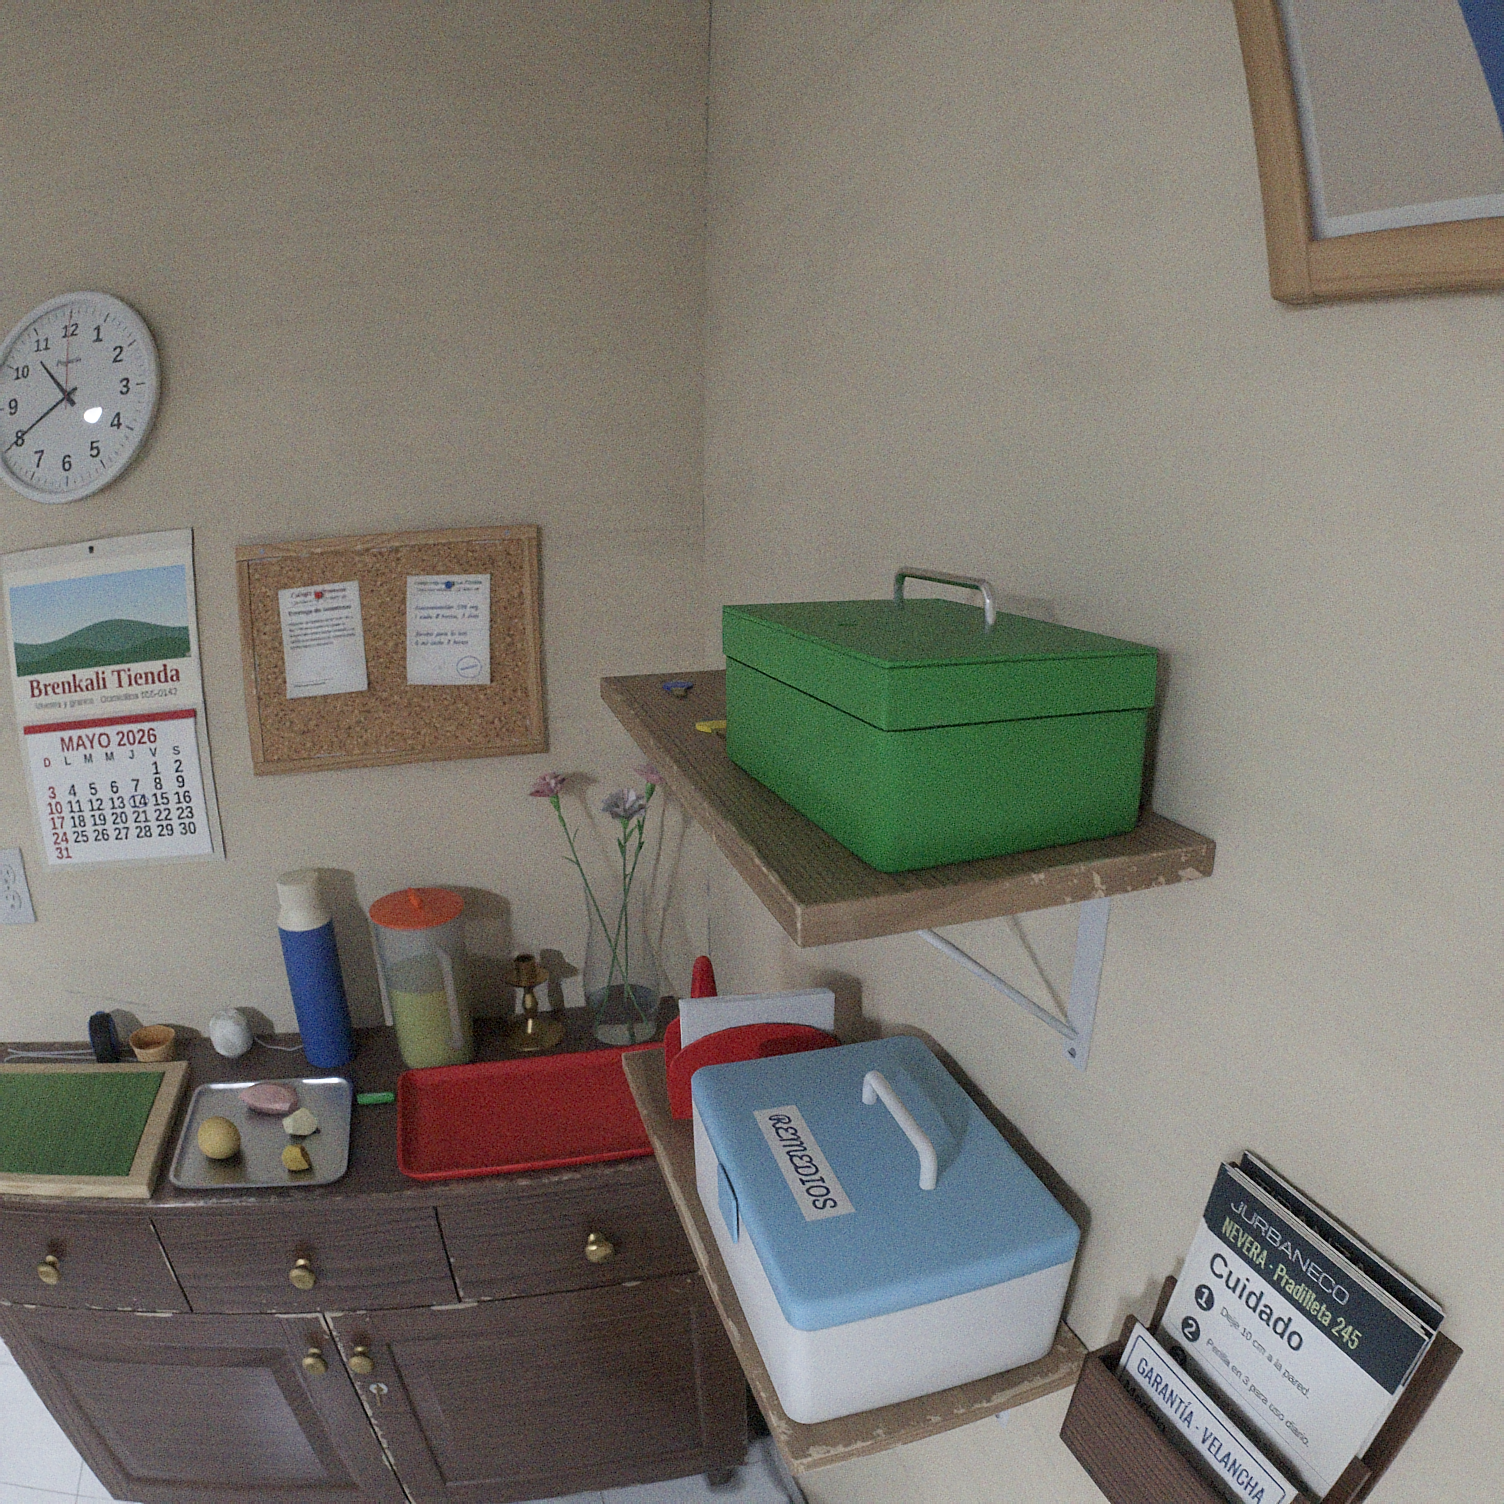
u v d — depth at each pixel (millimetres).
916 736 392
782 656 480
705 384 1247
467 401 1160
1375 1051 344
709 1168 654
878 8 657
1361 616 345
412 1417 1054
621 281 1181
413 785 1257
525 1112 1133
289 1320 963
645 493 1265
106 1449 915
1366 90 269
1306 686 379
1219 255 385
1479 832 295
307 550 1125
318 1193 941
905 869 407
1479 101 222
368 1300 990
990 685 400
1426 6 223
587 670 1298
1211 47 349
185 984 1206
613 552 1271
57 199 882
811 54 801
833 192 794
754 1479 1342
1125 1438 394
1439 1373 278
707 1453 1230
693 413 1257
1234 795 428
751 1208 547
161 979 1192
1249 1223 380
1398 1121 328
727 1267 627
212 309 1014
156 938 1178
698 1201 712
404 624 1193
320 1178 963
